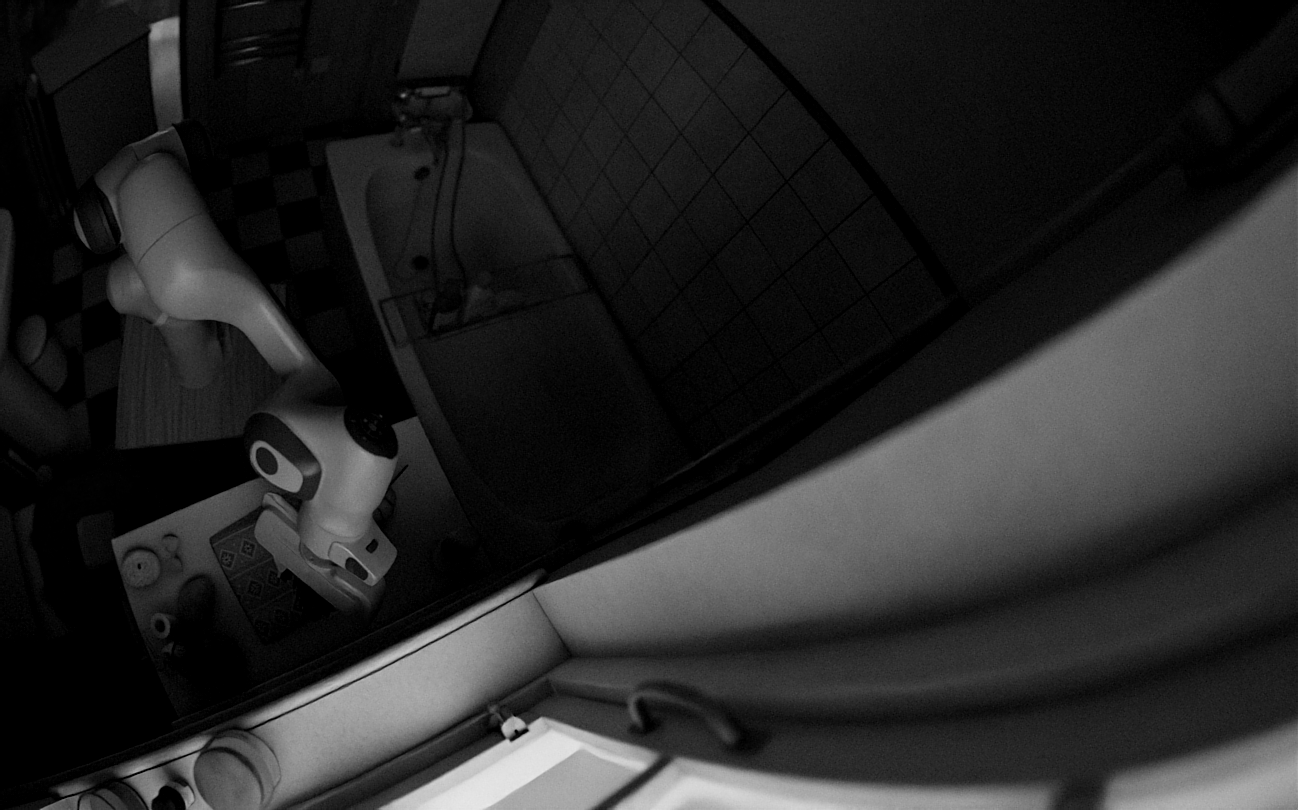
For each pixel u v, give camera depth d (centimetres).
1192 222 13.1
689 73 120.6
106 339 118.6
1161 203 25.2
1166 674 9.5
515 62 168.2
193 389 84.7
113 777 19.9
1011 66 69.9
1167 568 11.6
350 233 136.0
